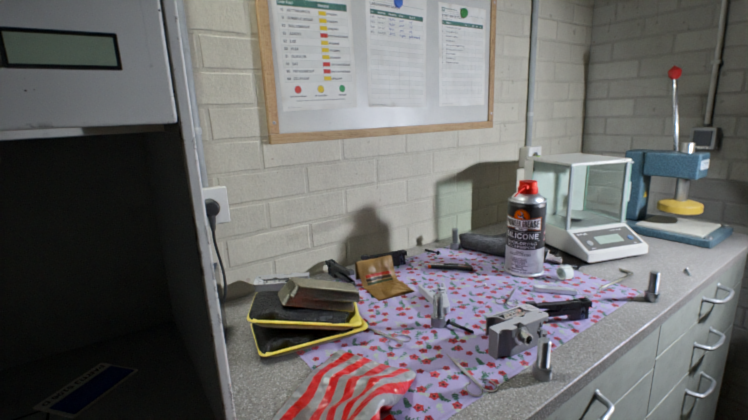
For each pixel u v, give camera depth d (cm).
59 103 33.8
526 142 151.0
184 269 54.1
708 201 142.9
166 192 56.2
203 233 42.7
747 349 140.4
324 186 104.5
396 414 56.5
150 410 55.6
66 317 70.1
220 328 45.6
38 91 32.9
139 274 75.8
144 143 70.8
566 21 154.1
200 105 83.7
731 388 146.2
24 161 63.2
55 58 32.9
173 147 44.2
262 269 98.3
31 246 65.6
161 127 41.2
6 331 65.5
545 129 158.3
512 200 99.3
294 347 70.7
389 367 66.1
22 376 64.0
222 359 46.4
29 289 66.4
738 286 127.3
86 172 68.2
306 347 72.3
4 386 61.7
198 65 82.2
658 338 88.5
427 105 118.7
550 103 157.2
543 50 148.8
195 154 40.9
